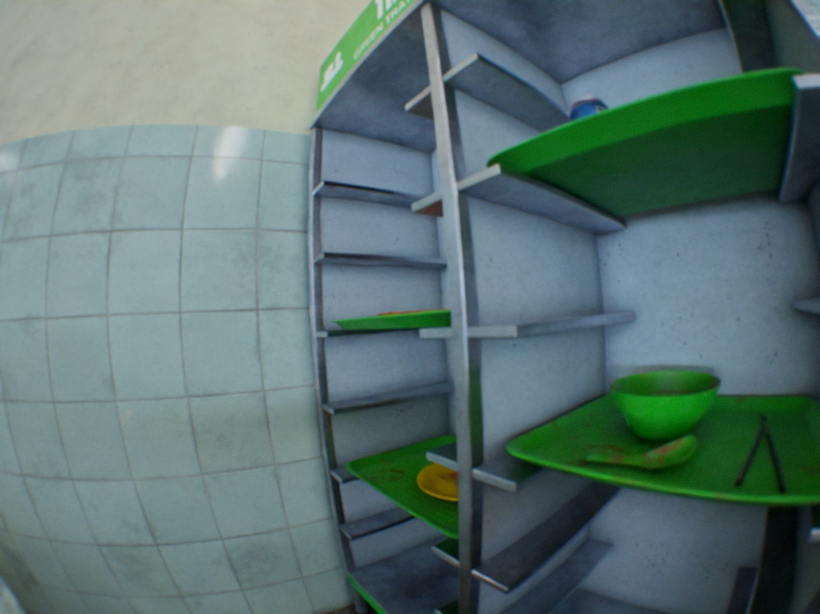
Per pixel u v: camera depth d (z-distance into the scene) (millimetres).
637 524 540
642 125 251
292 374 849
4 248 357
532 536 472
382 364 945
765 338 356
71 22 319
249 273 797
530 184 395
